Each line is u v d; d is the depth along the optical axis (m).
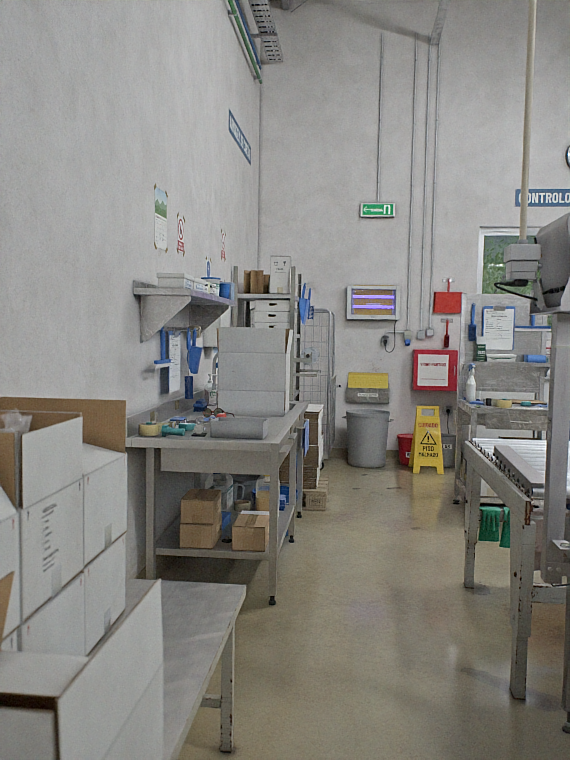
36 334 2.163
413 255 6.750
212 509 3.217
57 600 1.405
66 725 0.762
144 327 3.210
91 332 2.613
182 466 3.197
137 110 3.085
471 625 2.977
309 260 6.863
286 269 5.465
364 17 6.634
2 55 1.917
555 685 2.475
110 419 1.828
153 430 3.011
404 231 6.743
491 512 3.410
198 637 1.703
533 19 1.912
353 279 6.830
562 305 1.869
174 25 3.656
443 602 3.228
